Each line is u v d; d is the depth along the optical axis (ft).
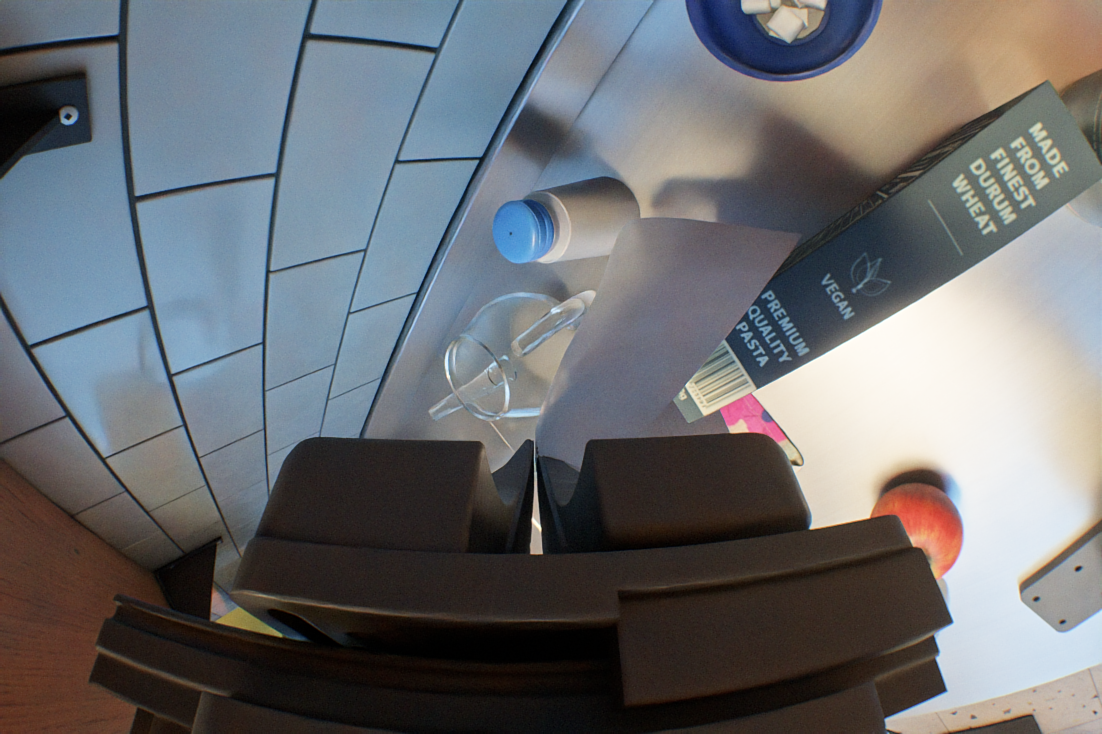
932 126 0.591
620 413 0.403
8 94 0.243
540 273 1.315
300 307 0.984
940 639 0.789
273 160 0.627
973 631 0.722
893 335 0.759
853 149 0.705
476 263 1.377
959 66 0.516
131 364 0.694
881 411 0.813
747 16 0.711
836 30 0.612
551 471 0.342
